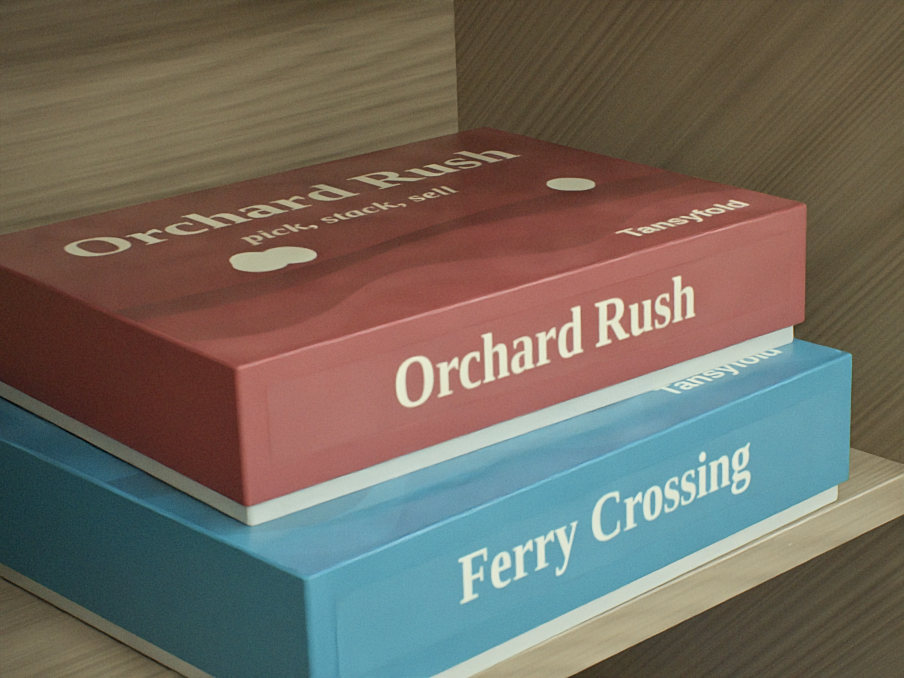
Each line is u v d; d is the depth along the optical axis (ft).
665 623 2.510
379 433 2.273
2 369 2.562
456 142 3.003
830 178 2.798
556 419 2.454
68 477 2.379
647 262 2.476
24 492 2.463
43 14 2.780
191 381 2.210
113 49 2.865
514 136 3.025
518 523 2.280
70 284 2.419
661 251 2.487
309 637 2.106
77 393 2.421
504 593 2.289
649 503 2.429
